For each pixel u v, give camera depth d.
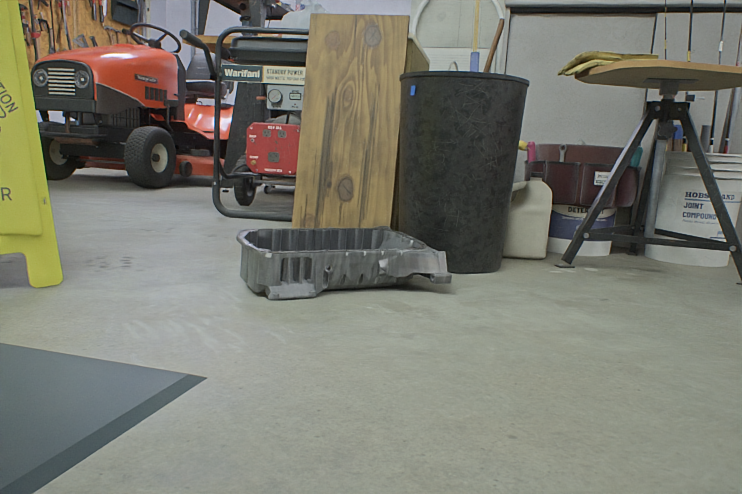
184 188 3.975
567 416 0.763
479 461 0.637
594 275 1.742
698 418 0.781
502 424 0.729
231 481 0.571
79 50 3.628
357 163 1.815
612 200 2.021
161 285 1.316
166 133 3.804
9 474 0.545
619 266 1.923
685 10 2.218
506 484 0.595
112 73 3.546
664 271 1.880
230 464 0.601
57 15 5.597
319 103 1.838
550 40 2.373
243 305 1.194
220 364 0.870
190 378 0.797
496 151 1.594
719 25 2.202
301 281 1.273
